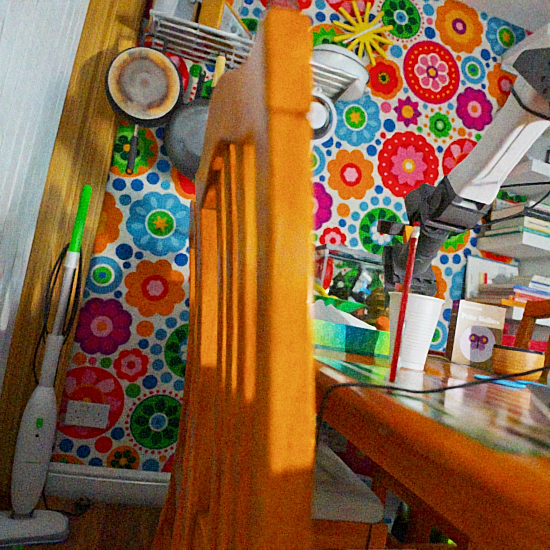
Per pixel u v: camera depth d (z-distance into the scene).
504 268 2.063
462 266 2.029
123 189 1.662
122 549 1.320
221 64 1.498
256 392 0.274
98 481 1.599
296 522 0.252
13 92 0.999
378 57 1.946
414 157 1.980
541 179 1.877
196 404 0.577
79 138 1.586
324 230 1.863
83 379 1.611
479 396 0.519
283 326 0.252
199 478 0.572
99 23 1.608
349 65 1.667
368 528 0.865
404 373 0.631
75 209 1.575
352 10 1.920
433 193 0.722
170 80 1.477
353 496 0.876
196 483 0.571
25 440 1.278
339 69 1.613
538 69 0.536
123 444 1.640
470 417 0.362
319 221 1.858
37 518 1.313
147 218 1.681
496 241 1.928
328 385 0.486
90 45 1.598
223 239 0.481
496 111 2.099
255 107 0.273
